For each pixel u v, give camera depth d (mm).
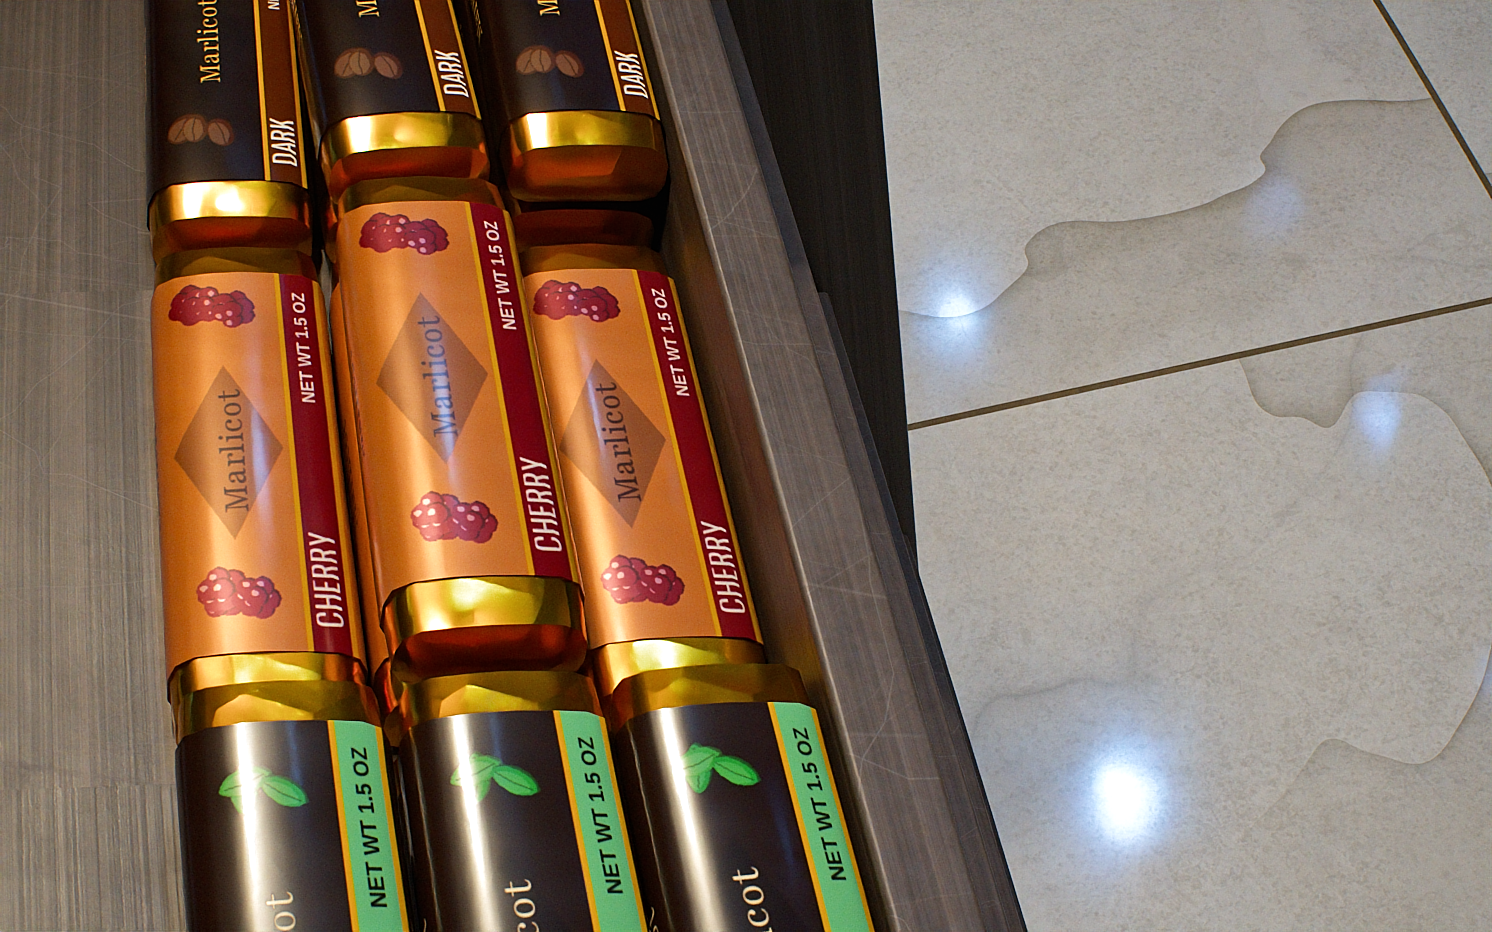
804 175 847
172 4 537
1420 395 1419
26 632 434
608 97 509
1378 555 1347
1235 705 1295
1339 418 1414
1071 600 1352
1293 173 1549
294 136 514
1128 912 1222
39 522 451
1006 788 1278
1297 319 1468
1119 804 1264
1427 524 1357
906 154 1597
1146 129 1590
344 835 375
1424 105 1579
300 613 426
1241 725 1286
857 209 864
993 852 730
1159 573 1357
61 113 531
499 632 411
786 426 451
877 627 421
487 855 377
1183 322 1476
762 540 449
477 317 457
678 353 487
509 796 385
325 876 368
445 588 413
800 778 398
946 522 1397
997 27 1671
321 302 485
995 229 1544
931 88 1637
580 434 467
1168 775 1272
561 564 421
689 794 392
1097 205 1549
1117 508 1390
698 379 493
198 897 365
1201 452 1409
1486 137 1554
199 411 454
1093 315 1488
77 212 510
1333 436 1406
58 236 504
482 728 393
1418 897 1206
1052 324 1486
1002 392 1455
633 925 374
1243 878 1226
